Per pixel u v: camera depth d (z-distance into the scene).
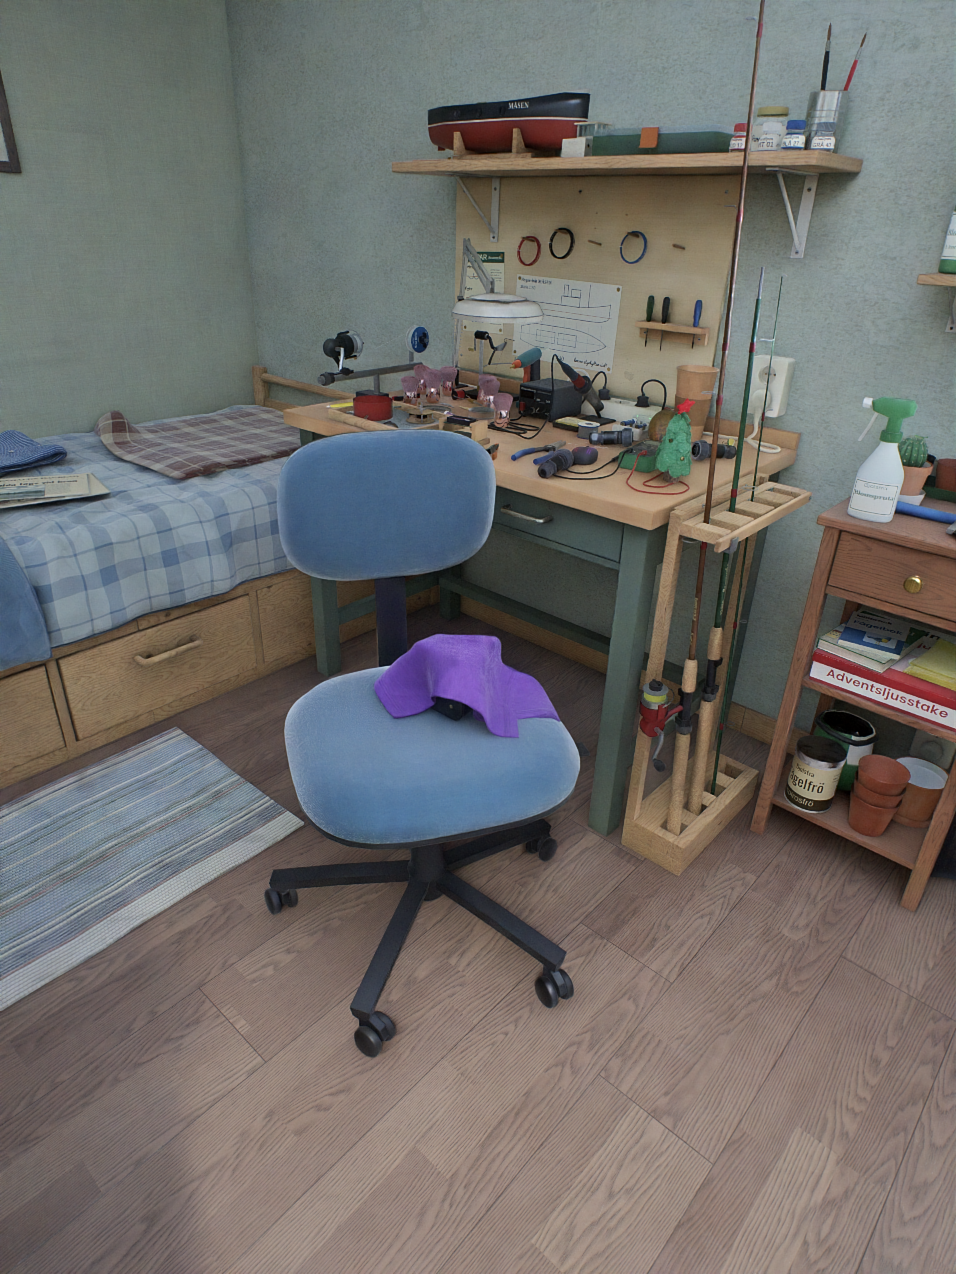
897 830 1.579
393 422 1.764
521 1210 1.051
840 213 1.525
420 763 1.160
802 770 1.595
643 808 1.664
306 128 2.399
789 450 1.699
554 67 1.813
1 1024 1.270
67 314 2.419
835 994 1.360
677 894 1.553
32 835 1.645
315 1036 1.265
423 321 2.337
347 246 2.446
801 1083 1.217
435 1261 0.997
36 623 1.624
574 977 1.377
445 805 1.103
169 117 2.448
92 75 2.261
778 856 1.654
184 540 1.875
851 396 1.619
